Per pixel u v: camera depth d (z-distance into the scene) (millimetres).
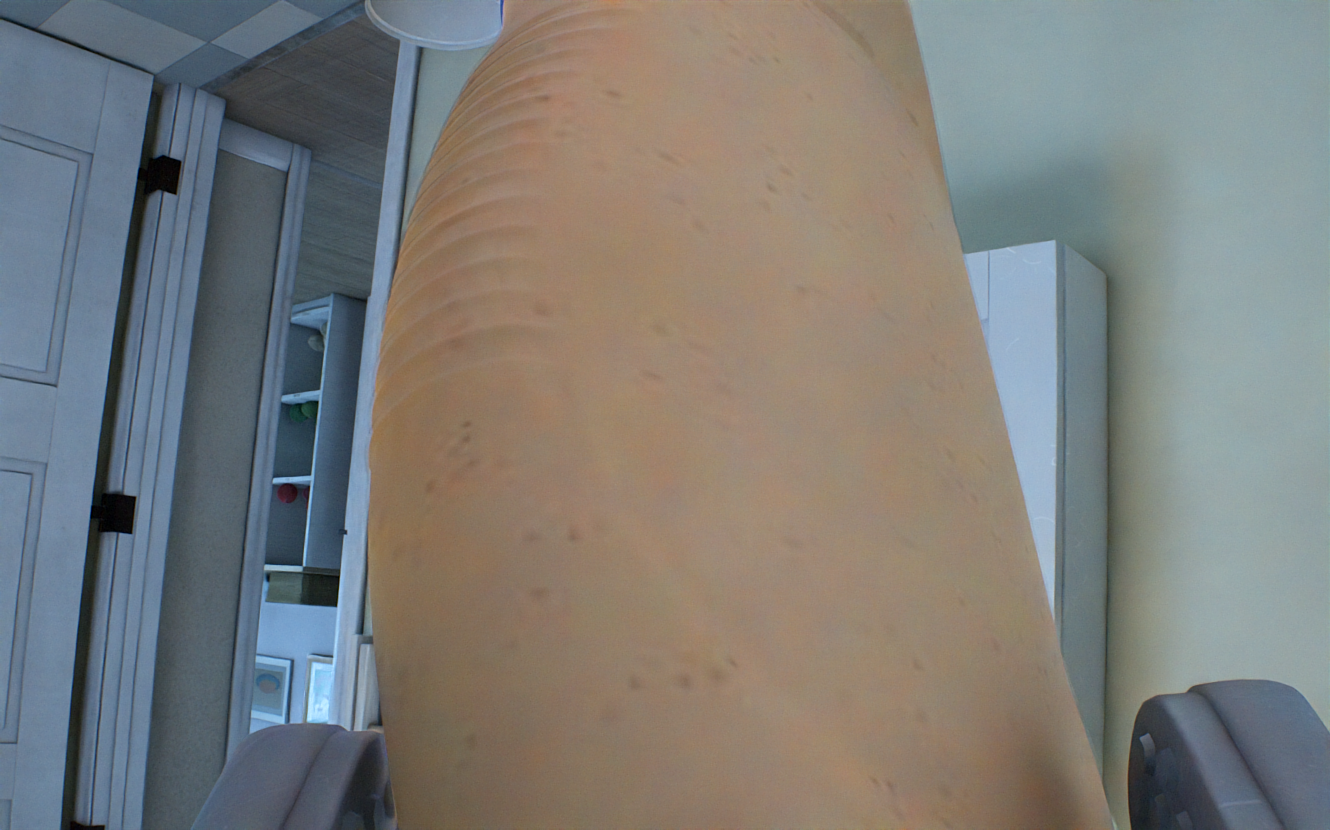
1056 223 1245
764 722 69
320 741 85
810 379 89
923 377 101
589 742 68
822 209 102
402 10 1895
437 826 72
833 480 85
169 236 2738
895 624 81
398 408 83
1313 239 1065
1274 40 1113
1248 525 1069
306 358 4976
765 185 99
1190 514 1107
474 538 74
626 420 79
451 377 80
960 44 1357
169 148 2751
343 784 81
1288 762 72
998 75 1318
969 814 77
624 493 75
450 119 106
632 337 83
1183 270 1146
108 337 2603
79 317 2553
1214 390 1109
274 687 5129
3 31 2436
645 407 80
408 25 1903
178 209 2750
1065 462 1082
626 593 71
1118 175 1206
